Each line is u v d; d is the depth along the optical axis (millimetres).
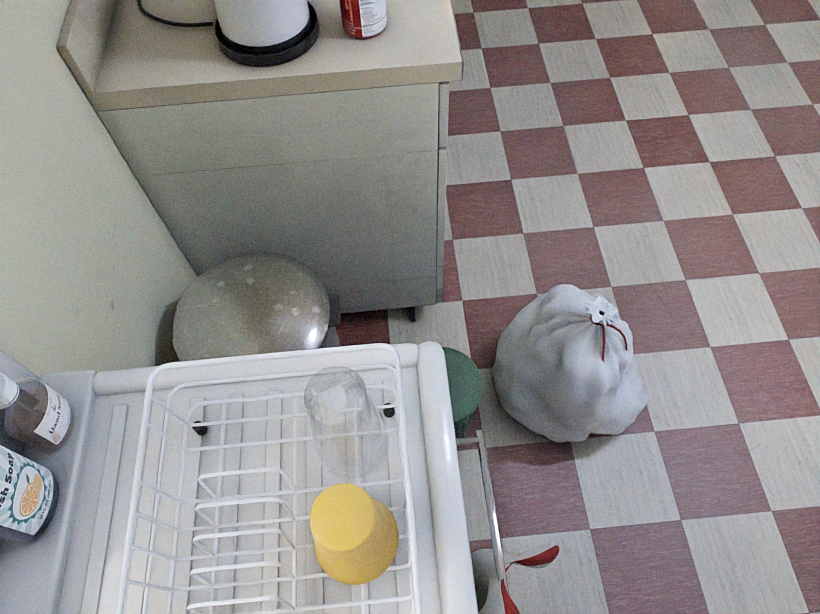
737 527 1513
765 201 2014
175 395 776
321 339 1167
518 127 2213
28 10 885
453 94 2308
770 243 1931
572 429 1496
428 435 730
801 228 1956
